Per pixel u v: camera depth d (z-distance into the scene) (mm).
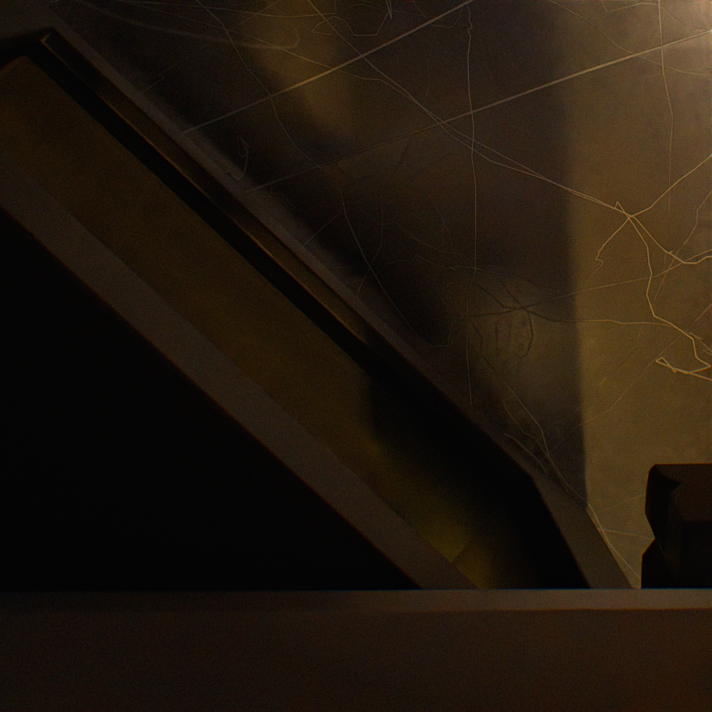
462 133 239
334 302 221
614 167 243
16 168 126
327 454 131
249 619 104
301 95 235
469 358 241
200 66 232
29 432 113
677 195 245
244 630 103
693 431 248
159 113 228
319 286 221
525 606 108
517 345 242
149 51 231
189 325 129
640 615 107
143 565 115
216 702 94
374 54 236
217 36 232
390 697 96
